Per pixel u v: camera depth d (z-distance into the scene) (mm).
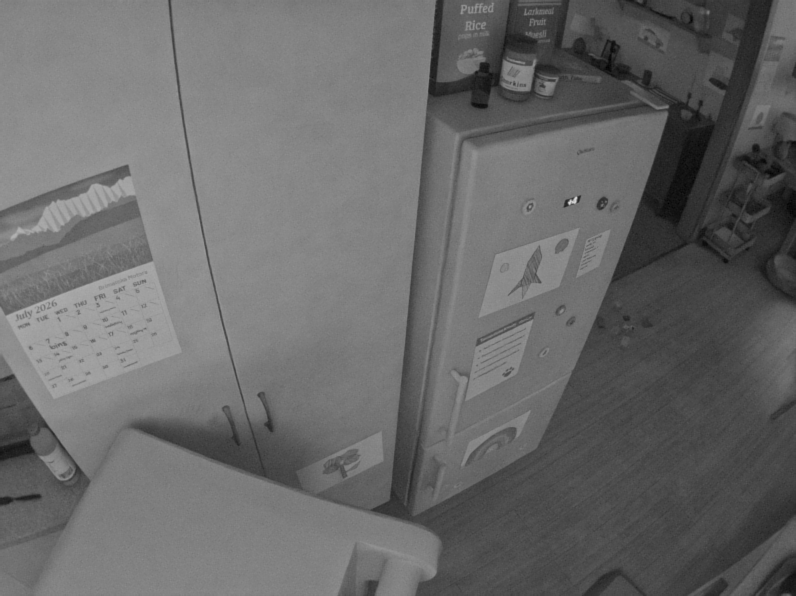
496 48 1208
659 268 3557
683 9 3437
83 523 848
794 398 2751
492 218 1211
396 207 1147
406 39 895
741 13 3011
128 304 934
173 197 859
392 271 1269
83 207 771
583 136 1195
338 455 1684
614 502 2310
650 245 3740
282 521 915
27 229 731
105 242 832
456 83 1216
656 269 3547
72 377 955
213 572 827
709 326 3173
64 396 972
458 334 1443
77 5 574
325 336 1290
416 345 1598
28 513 1197
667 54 3760
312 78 857
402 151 1059
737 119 3047
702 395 2772
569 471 2434
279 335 1206
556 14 1229
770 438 2547
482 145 1065
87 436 1073
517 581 2040
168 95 742
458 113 1155
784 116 3257
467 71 1210
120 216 821
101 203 786
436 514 2264
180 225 900
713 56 3391
